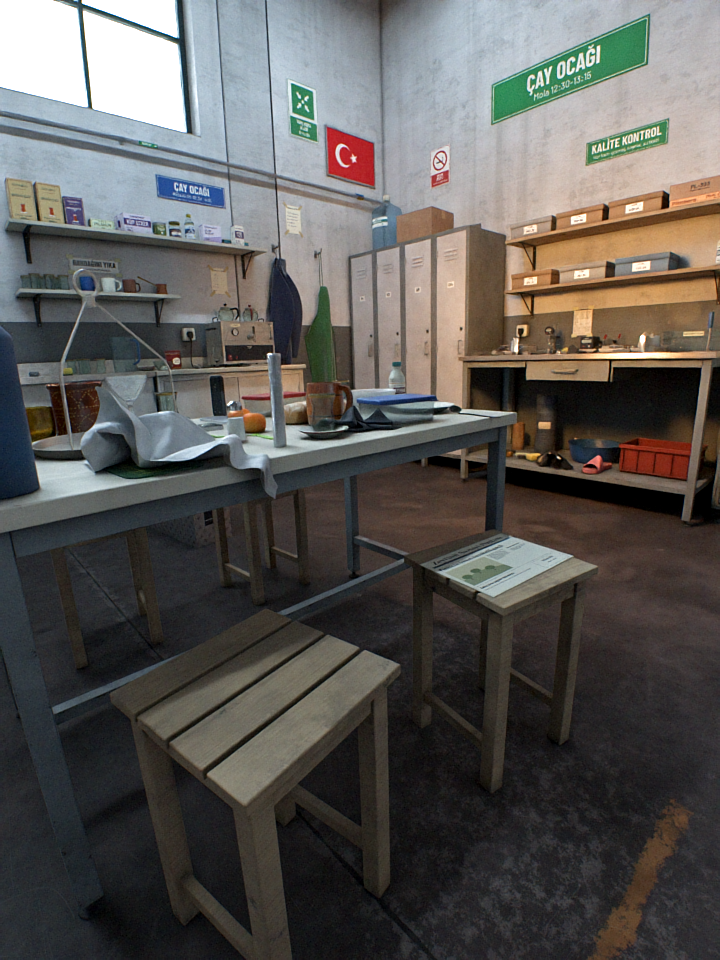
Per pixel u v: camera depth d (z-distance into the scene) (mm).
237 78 3313
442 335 3653
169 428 836
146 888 827
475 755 1106
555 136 3201
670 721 1176
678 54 2603
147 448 787
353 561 2021
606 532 2457
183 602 1879
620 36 2788
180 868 745
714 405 2844
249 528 1760
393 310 3964
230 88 3294
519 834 910
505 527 2583
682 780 1005
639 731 1150
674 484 2562
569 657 1062
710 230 2683
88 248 2894
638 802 962
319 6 3631
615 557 2153
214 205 3368
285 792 572
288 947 609
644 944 712
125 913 785
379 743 728
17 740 1179
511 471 3810
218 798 1013
